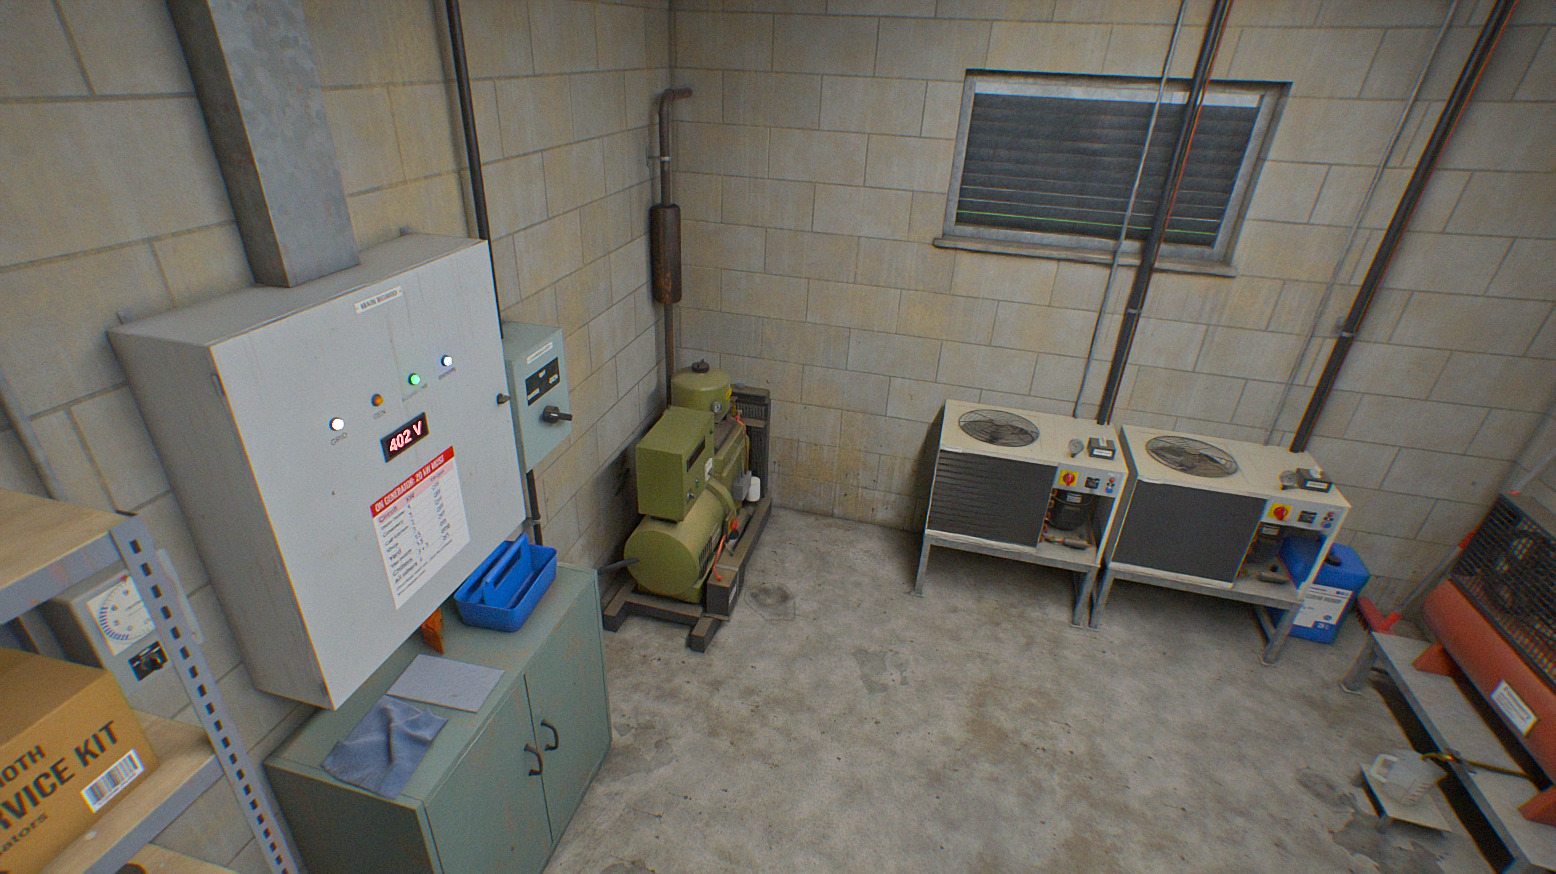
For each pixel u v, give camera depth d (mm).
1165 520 3144
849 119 3253
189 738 1178
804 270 3620
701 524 3297
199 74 1341
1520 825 2331
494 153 2226
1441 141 2671
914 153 3244
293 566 1466
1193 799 2693
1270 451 3293
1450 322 2992
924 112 3160
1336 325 3099
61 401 1232
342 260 1627
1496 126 2689
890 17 3033
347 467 1563
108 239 1261
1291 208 2957
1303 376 3225
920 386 3730
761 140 3395
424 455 1799
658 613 3367
